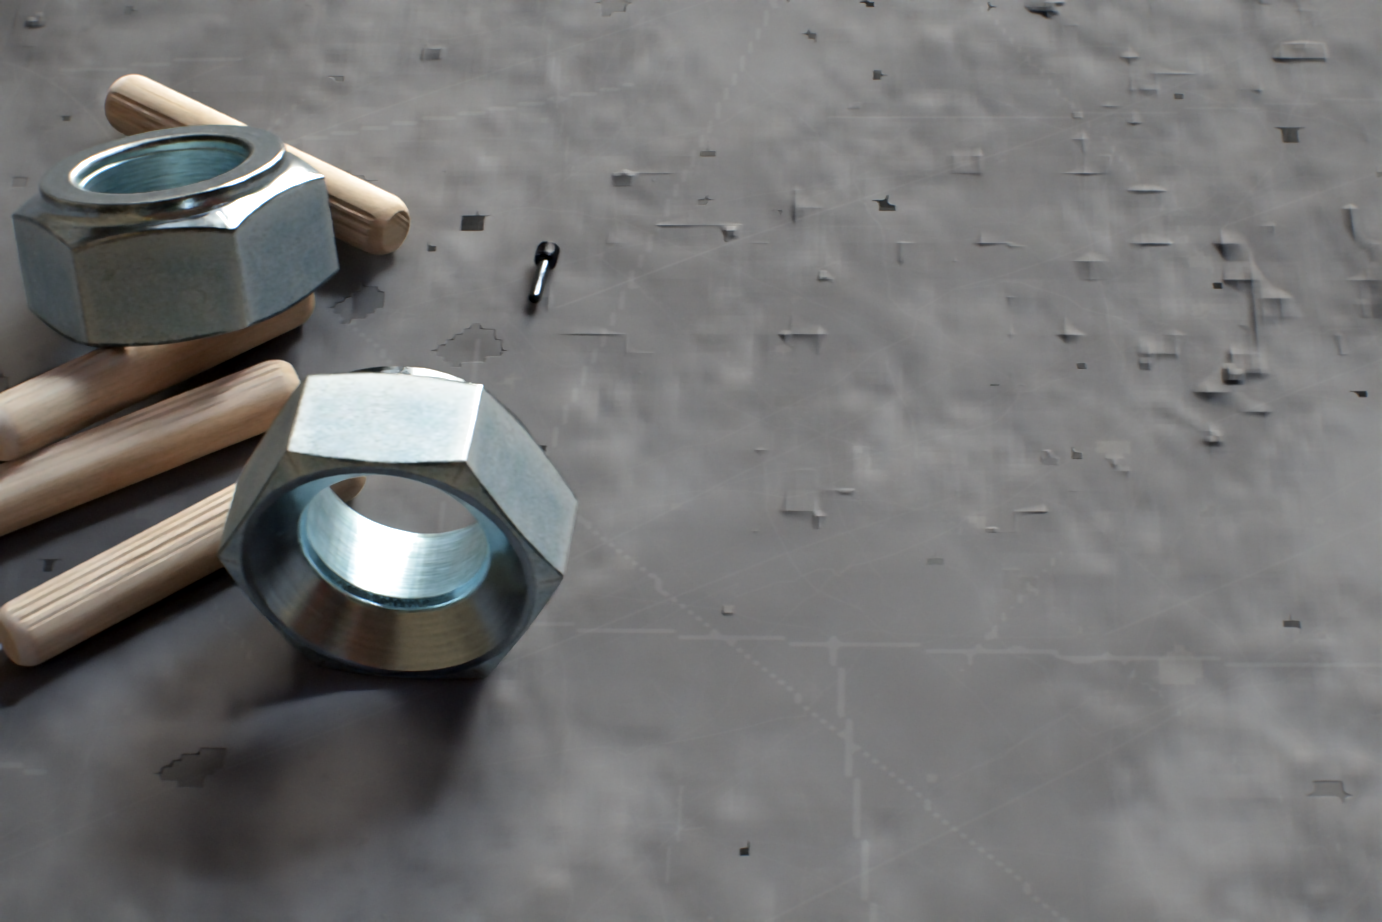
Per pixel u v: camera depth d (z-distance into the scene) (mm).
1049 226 626
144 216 584
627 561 576
